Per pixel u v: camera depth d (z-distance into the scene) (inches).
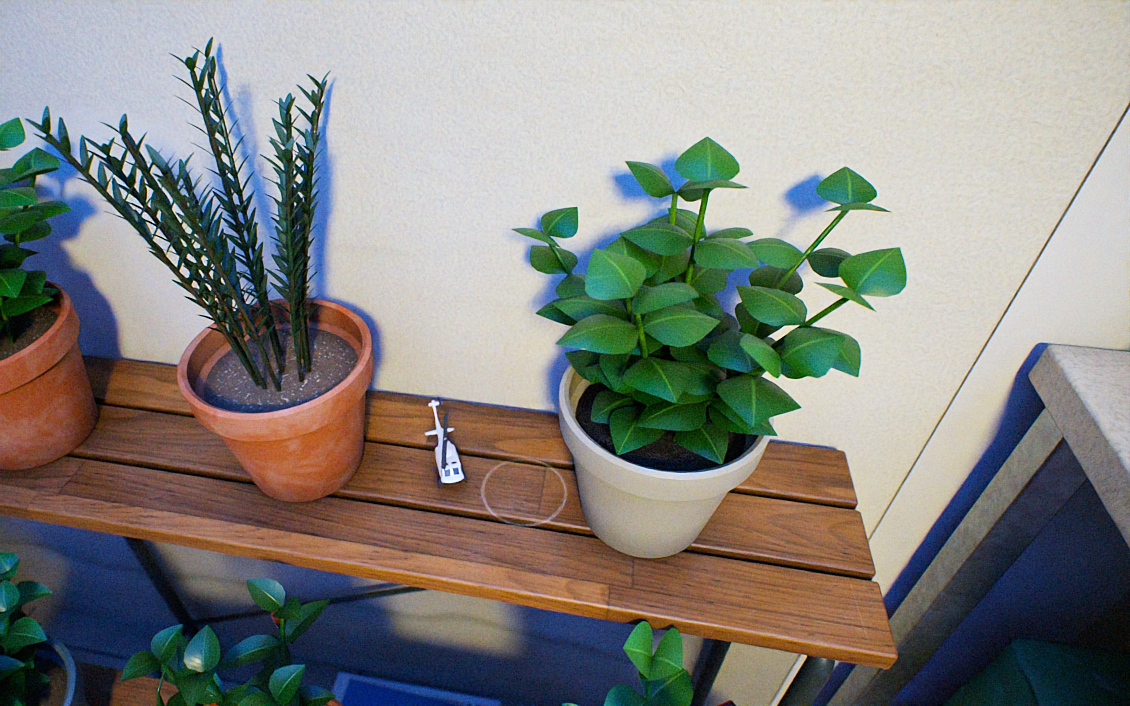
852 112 17.51
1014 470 21.72
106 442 25.33
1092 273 19.00
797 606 19.78
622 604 19.94
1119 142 16.75
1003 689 24.83
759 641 19.41
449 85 19.13
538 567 20.93
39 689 25.13
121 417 26.32
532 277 22.83
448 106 19.54
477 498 22.98
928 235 19.22
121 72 20.89
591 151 19.57
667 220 17.80
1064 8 15.23
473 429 25.42
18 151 23.65
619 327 14.29
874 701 31.12
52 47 20.80
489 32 17.99
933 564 26.00
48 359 22.09
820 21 16.33
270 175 22.25
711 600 19.98
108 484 23.79
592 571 20.79
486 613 38.37
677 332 14.23
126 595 46.70
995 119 16.96
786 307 15.36
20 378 21.49
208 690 17.96
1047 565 26.92
